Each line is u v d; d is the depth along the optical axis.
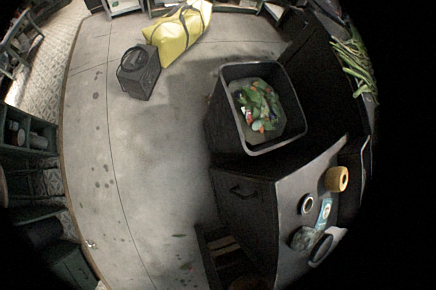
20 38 0.962
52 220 0.698
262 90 0.494
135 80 0.797
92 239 0.767
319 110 0.389
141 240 0.801
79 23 1.419
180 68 1.165
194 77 1.143
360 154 0.127
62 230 0.735
